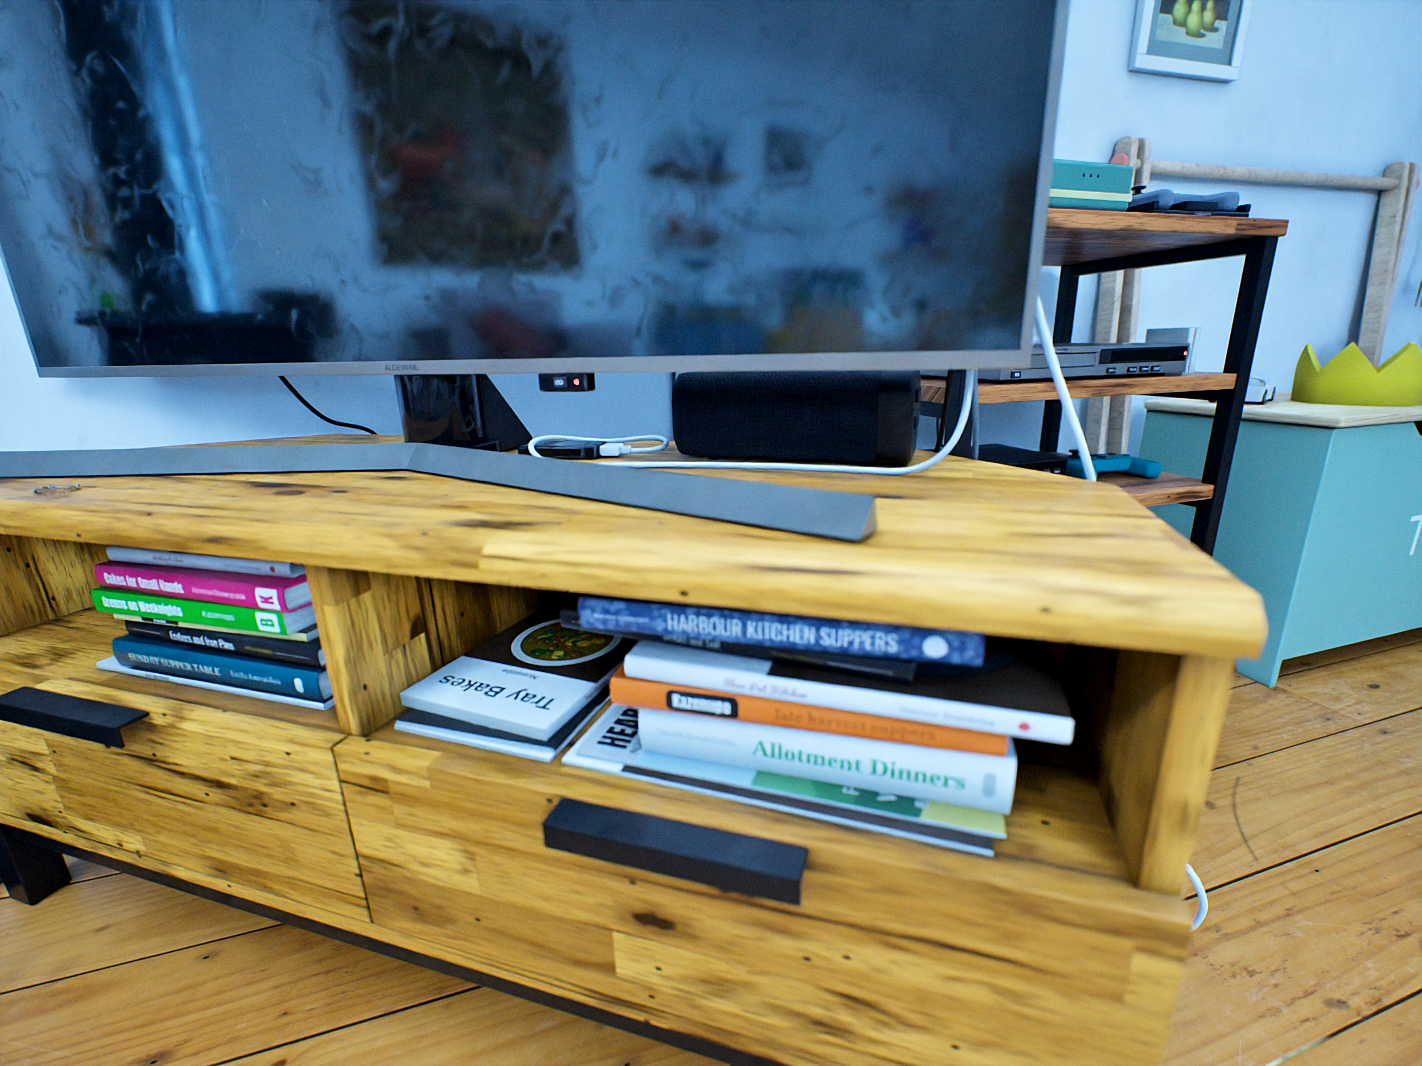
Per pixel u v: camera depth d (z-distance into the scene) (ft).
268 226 2.050
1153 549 1.170
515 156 1.741
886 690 1.304
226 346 2.246
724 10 1.492
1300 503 3.484
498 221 1.808
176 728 1.808
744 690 1.395
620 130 1.639
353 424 2.946
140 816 1.999
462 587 2.016
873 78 1.441
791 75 1.488
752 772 1.482
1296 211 4.784
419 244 1.904
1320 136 4.665
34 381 2.824
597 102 1.636
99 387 2.899
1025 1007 1.233
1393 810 2.770
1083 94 4.001
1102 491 1.606
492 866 1.576
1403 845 2.583
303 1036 1.964
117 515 1.662
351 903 1.796
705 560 1.199
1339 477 3.428
